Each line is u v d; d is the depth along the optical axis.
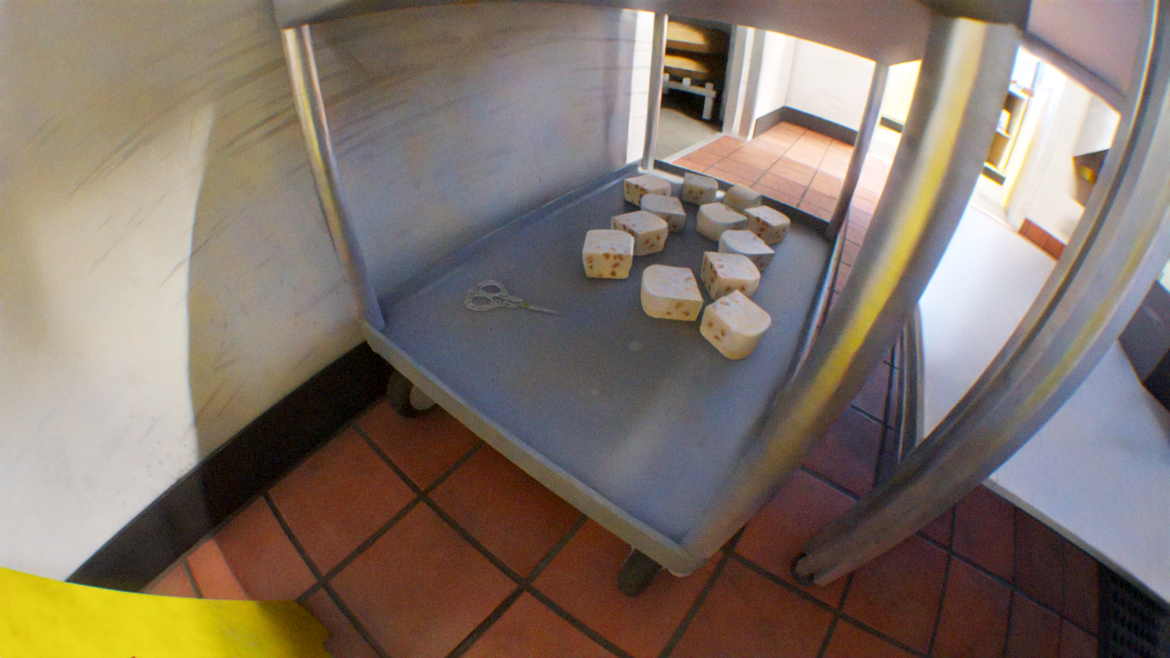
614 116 0.707
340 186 0.325
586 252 0.484
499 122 0.510
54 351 0.190
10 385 0.153
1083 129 0.651
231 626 0.216
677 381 0.385
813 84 1.725
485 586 0.379
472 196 0.541
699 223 0.585
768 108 1.630
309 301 0.414
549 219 0.620
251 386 0.391
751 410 0.356
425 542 0.413
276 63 0.263
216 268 0.310
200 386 0.336
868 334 0.100
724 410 0.358
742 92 1.410
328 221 0.340
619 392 0.377
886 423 0.500
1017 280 0.408
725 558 0.390
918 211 0.074
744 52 1.295
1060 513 0.144
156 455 0.308
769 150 1.461
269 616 0.273
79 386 0.218
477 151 0.507
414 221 0.484
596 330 0.438
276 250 0.356
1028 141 1.165
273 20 0.237
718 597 0.358
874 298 0.095
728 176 1.184
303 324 0.420
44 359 0.182
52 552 0.196
